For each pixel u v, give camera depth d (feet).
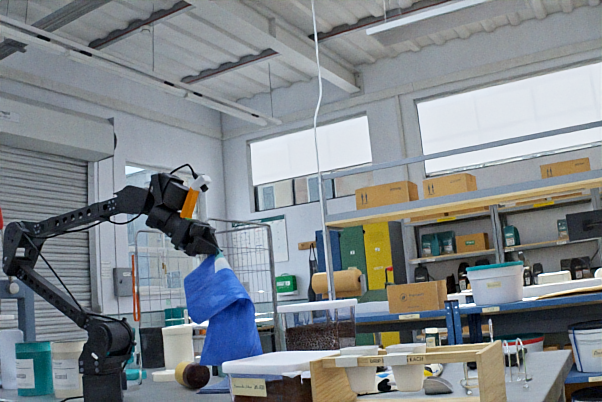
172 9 16.902
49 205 17.177
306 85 24.384
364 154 22.983
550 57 19.516
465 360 2.809
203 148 24.907
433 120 21.779
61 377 4.336
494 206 18.520
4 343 4.858
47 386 4.522
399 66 22.445
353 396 3.446
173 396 4.242
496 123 20.606
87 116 17.968
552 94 19.746
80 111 19.123
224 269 3.896
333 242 21.165
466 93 21.281
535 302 9.304
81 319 4.212
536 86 20.053
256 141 25.407
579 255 18.441
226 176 25.811
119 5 16.349
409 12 18.419
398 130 22.141
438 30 14.112
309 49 20.065
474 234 18.973
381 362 3.017
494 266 9.851
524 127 20.099
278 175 24.792
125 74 15.001
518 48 20.269
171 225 4.030
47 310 16.394
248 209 25.015
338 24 19.537
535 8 19.075
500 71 20.498
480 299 10.030
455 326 9.886
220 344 3.888
